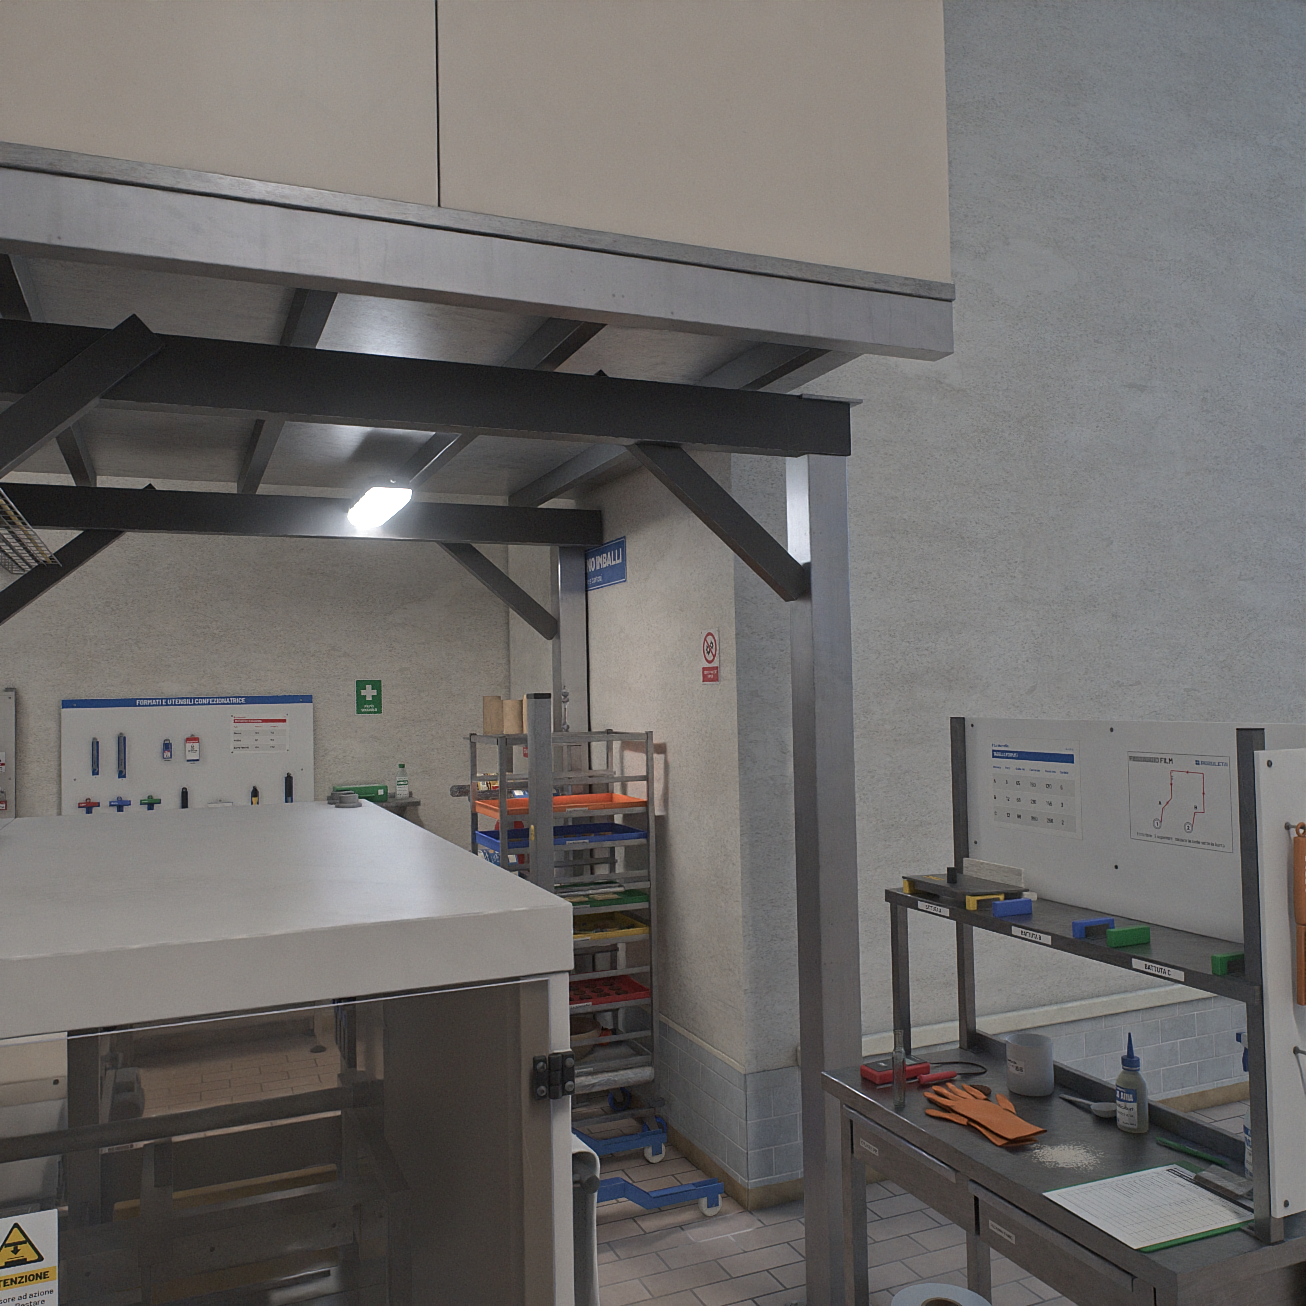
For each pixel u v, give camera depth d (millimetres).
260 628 6022
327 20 2238
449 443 3813
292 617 6088
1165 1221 1833
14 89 2017
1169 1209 1875
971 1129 2240
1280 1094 1761
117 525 4335
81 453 3847
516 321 2838
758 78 2621
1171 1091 4637
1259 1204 1777
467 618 6465
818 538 3202
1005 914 2329
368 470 4664
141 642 5793
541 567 5979
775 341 2685
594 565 5226
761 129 2619
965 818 2746
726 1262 3523
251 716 5955
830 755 3191
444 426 2790
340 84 2243
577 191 2433
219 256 2142
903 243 2764
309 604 6126
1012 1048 2440
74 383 2437
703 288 2544
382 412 2719
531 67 2402
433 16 2323
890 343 2738
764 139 2621
